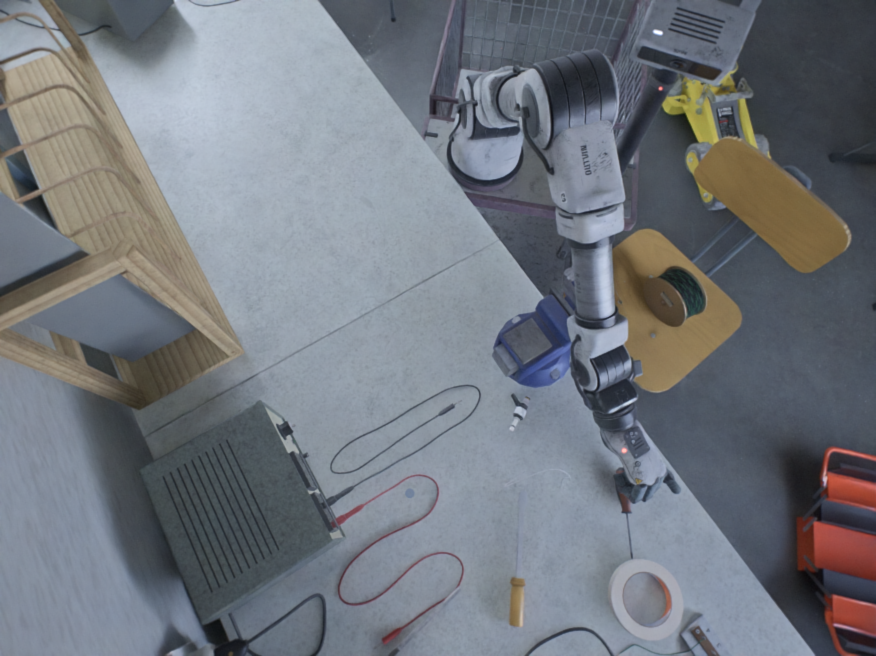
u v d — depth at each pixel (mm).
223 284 1044
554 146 638
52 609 565
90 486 760
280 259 1067
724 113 2187
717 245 2138
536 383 969
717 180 1241
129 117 1193
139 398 914
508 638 828
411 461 925
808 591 1676
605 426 795
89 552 676
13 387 715
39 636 529
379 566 863
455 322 1023
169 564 852
